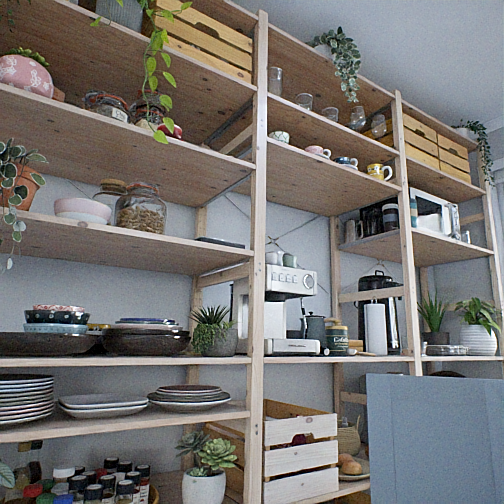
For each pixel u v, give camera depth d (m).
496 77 2.156
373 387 1.345
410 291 1.754
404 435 1.272
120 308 1.528
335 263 2.180
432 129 2.162
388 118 2.157
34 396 0.932
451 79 2.180
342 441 1.701
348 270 2.299
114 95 1.180
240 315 1.523
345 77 1.697
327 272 2.199
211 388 1.297
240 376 1.770
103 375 1.451
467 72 2.122
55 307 1.009
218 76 1.376
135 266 1.519
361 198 1.970
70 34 1.202
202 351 1.181
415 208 1.921
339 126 1.685
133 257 1.360
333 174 1.701
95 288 1.490
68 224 0.997
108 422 0.986
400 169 1.895
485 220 2.352
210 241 1.236
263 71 1.485
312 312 1.887
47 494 1.007
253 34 1.588
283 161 1.590
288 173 1.700
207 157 1.298
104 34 1.199
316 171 1.675
